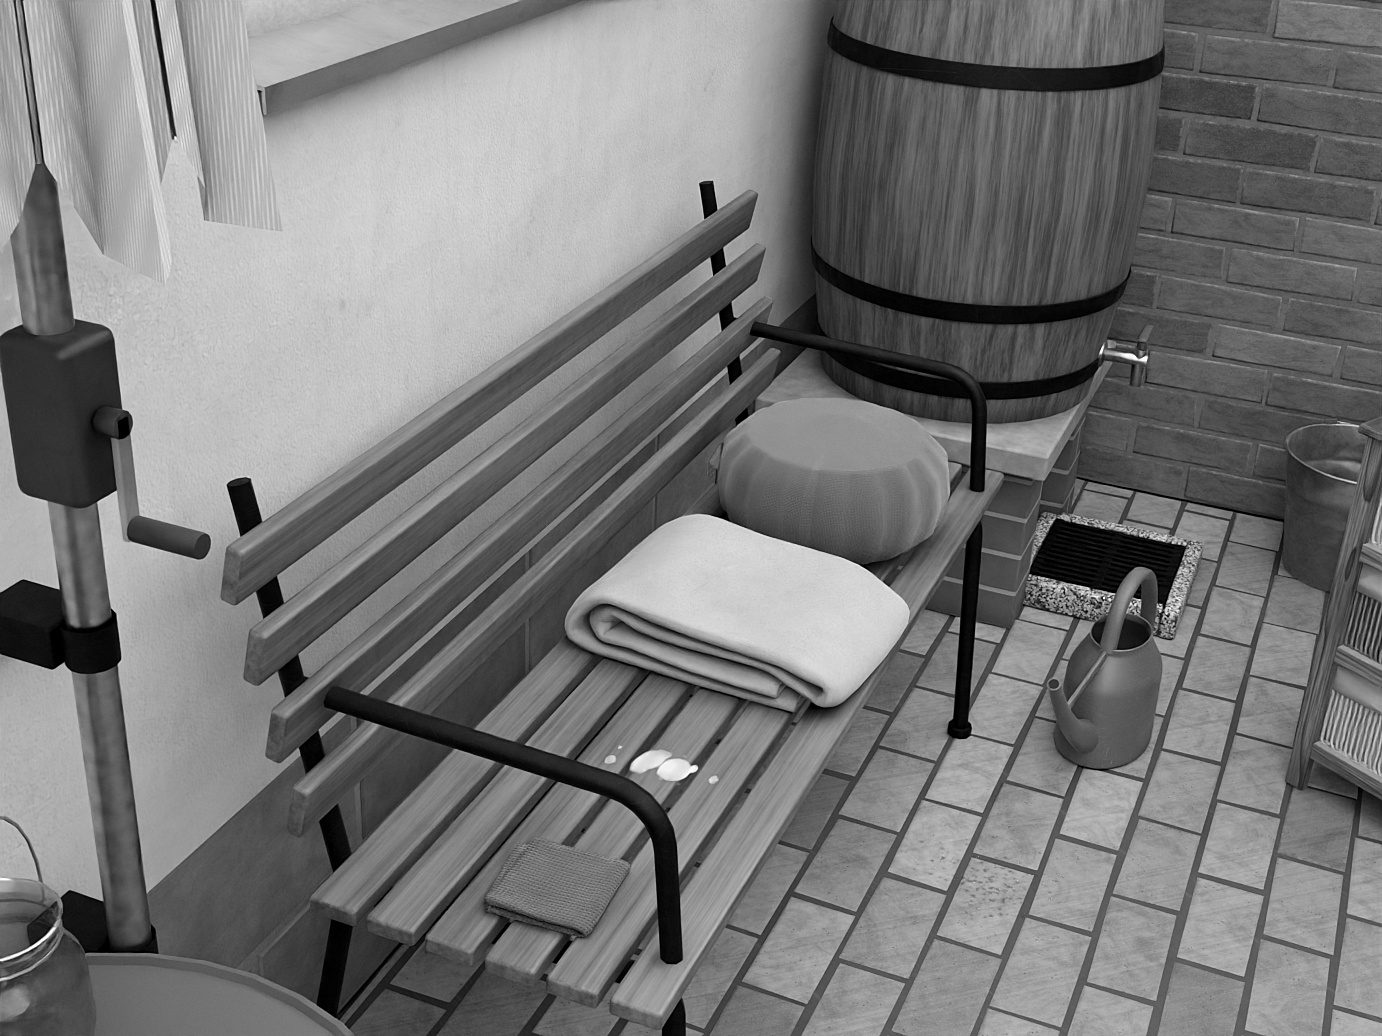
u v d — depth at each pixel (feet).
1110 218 9.674
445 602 6.431
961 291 9.661
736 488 8.047
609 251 8.273
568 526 8.532
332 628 6.639
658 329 7.921
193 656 5.833
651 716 6.886
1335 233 11.093
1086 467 12.412
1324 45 10.675
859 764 9.204
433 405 6.340
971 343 9.837
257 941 6.628
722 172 9.433
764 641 6.938
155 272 3.883
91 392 4.381
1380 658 8.641
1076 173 9.394
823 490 7.814
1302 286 11.305
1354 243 11.073
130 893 5.136
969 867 8.470
